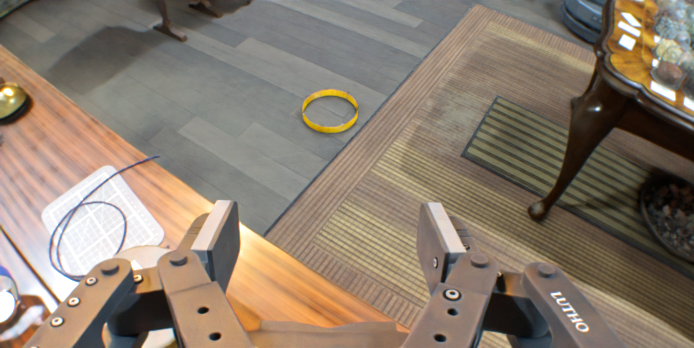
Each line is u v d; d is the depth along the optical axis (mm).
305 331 90
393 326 93
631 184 1729
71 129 637
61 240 508
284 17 2475
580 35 2419
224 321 83
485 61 2240
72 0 2727
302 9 2533
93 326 86
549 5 2709
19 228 518
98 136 627
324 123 1925
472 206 1654
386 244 1548
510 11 2612
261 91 2056
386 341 87
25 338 424
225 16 2490
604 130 1138
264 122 1925
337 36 2352
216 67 2174
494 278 107
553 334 92
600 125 1119
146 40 2347
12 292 446
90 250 501
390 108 1985
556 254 1521
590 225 1600
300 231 1576
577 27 2411
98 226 524
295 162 1784
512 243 1552
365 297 1421
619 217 1619
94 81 2121
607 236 1567
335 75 2135
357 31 2387
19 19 2612
